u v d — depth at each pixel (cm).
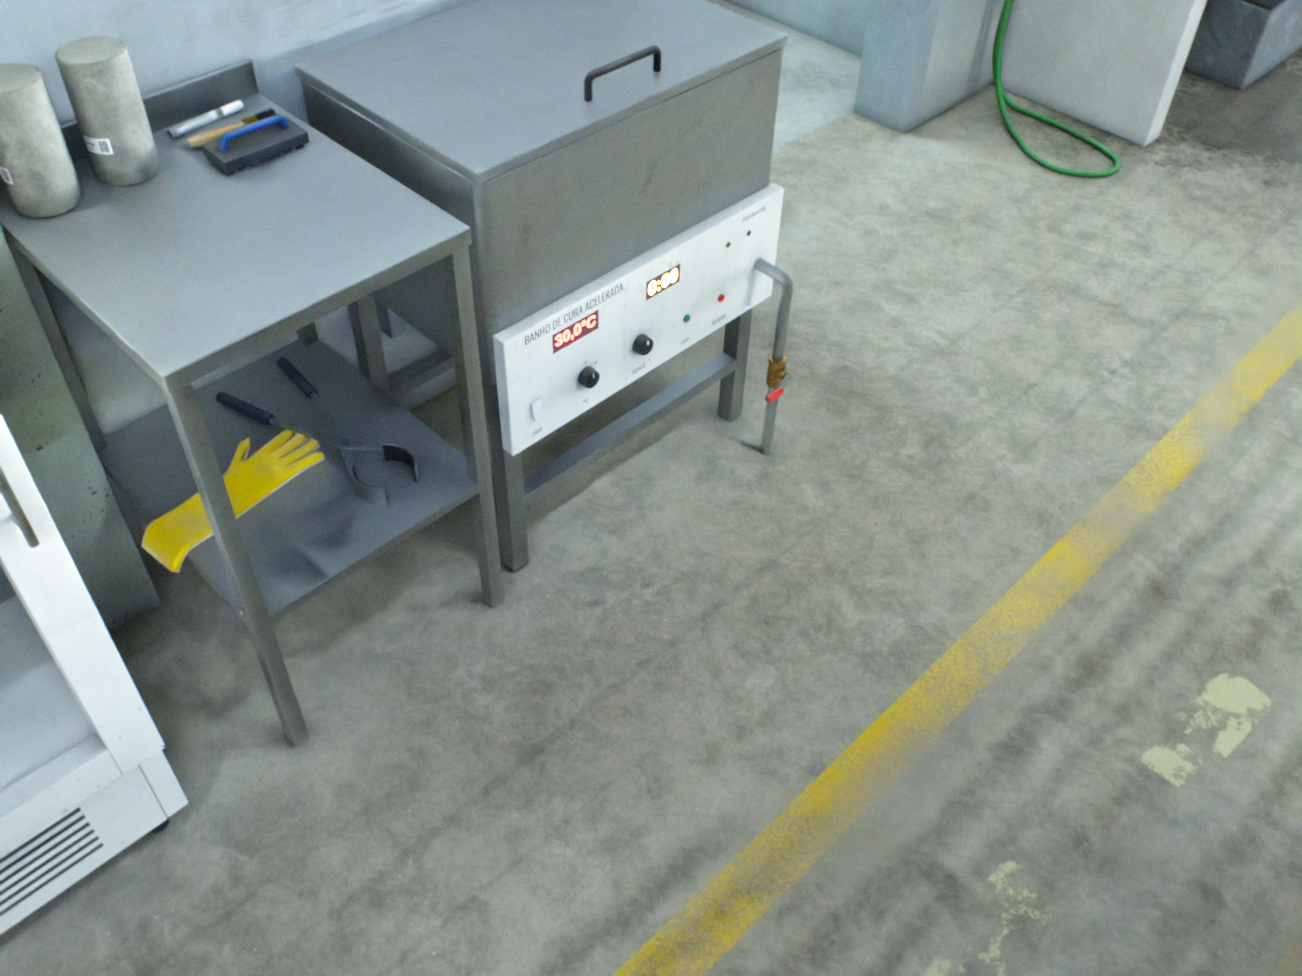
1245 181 356.1
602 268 205.4
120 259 164.0
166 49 185.5
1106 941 185.2
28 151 163.7
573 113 185.9
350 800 200.7
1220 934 186.2
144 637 224.6
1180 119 383.6
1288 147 372.0
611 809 200.6
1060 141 371.0
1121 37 357.2
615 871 192.5
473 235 181.8
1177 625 231.5
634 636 227.2
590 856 194.3
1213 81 404.5
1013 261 321.8
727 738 211.2
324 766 205.4
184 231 169.3
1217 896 190.9
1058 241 329.5
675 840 196.7
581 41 204.8
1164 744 211.7
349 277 161.8
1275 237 333.9
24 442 189.5
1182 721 215.3
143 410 218.9
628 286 208.6
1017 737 212.3
